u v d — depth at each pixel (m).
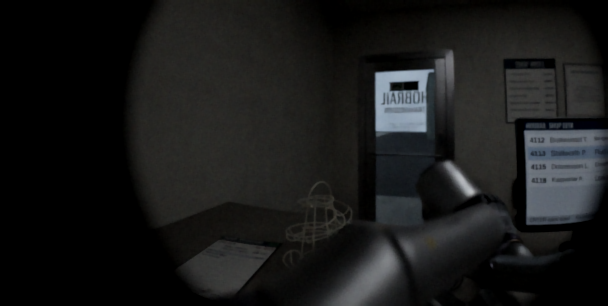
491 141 2.125
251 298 0.096
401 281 0.117
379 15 2.423
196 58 0.919
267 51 1.418
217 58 1.035
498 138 2.110
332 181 2.492
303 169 1.869
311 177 2.006
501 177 2.092
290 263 0.604
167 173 0.782
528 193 0.536
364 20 2.463
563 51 1.964
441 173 0.294
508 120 2.085
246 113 1.240
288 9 1.643
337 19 2.541
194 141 0.914
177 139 0.834
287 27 1.638
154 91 0.735
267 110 1.424
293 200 1.707
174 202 0.801
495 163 2.110
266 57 1.410
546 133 0.548
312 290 0.101
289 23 1.663
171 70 0.804
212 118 1.013
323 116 2.270
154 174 0.726
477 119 2.162
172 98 0.813
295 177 1.744
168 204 0.773
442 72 2.251
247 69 1.245
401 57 2.343
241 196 1.183
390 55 2.376
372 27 2.439
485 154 2.136
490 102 2.135
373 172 2.399
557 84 1.979
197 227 0.770
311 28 2.018
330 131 2.446
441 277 0.148
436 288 0.143
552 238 0.669
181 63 0.847
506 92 2.092
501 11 2.118
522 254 0.429
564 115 1.957
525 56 2.059
